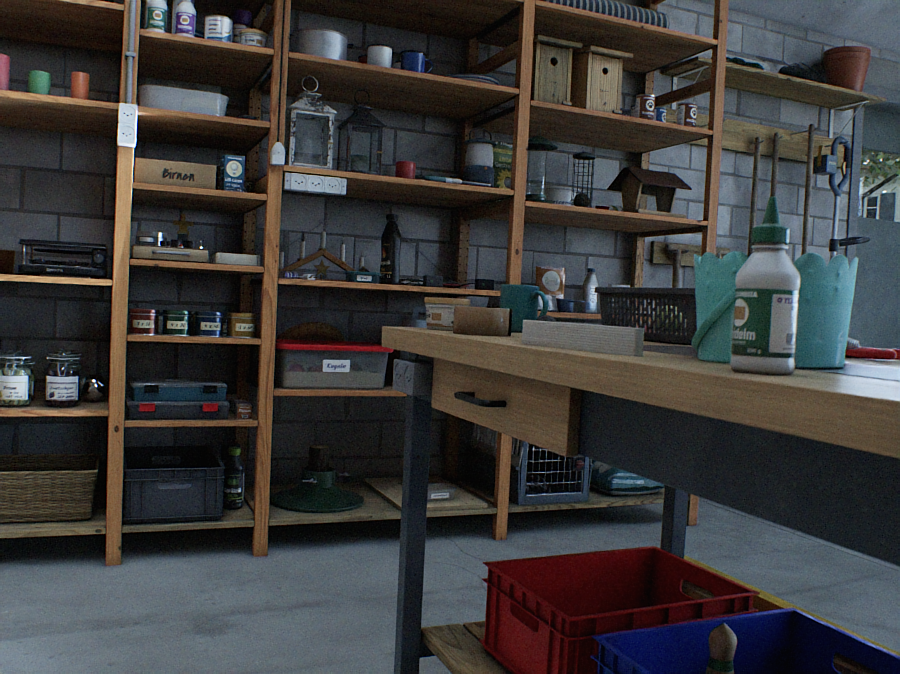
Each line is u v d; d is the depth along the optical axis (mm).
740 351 793
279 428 3152
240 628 2050
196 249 2543
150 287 2940
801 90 3834
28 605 2106
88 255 2854
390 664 1893
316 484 2855
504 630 1492
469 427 3460
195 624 2058
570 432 1038
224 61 2640
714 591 1544
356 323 3243
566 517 3331
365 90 2935
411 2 2923
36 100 2301
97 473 2671
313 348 2676
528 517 3302
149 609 2136
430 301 1571
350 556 2683
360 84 2855
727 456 797
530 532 3082
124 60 2382
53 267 2471
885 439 583
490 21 3081
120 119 2348
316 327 2944
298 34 2675
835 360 922
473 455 3365
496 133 3423
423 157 3306
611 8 3095
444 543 2885
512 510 2972
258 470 2611
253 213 3011
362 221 3226
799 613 1359
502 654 1497
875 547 638
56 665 1781
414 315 2915
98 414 2417
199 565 2508
